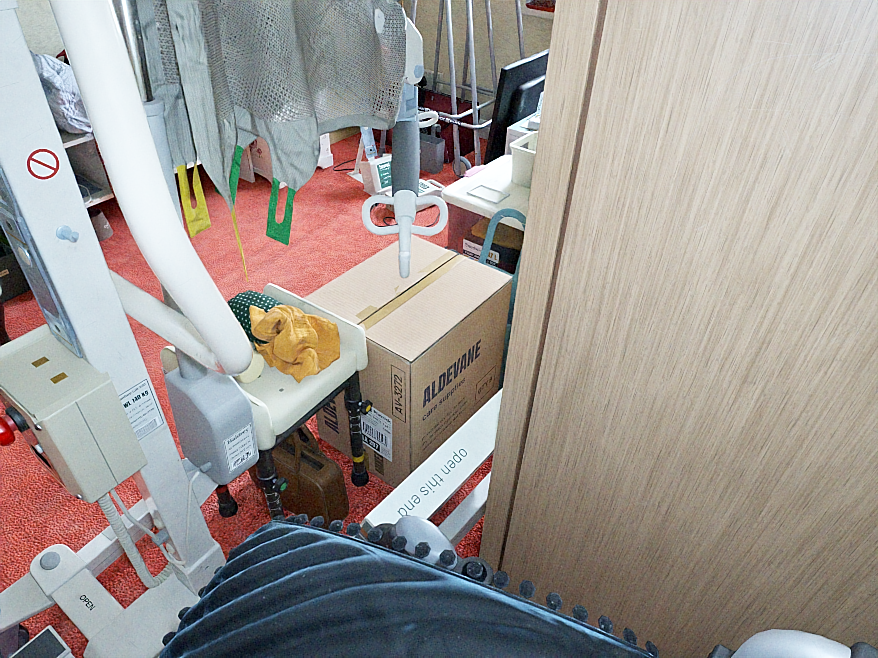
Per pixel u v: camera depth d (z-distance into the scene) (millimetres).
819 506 560
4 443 645
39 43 2120
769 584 647
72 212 603
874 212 414
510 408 759
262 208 2505
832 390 497
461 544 1322
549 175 557
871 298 443
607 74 478
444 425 1389
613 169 516
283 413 1018
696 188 481
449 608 396
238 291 2038
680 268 525
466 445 897
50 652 936
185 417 870
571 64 491
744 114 433
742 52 413
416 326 1212
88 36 343
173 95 683
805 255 456
